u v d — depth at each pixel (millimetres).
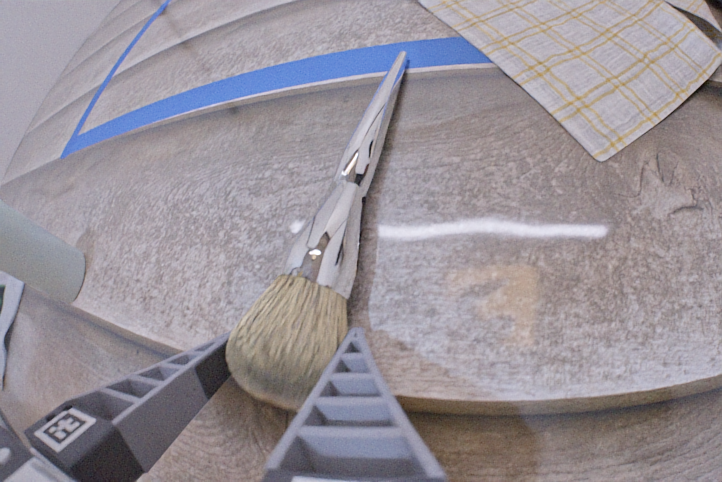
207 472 120
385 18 236
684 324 111
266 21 279
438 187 164
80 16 580
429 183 166
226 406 136
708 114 149
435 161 170
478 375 124
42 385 160
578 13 200
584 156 155
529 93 177
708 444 83
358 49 224
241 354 104
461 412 119
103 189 235
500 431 112
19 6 364
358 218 147
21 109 460
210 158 209
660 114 154
